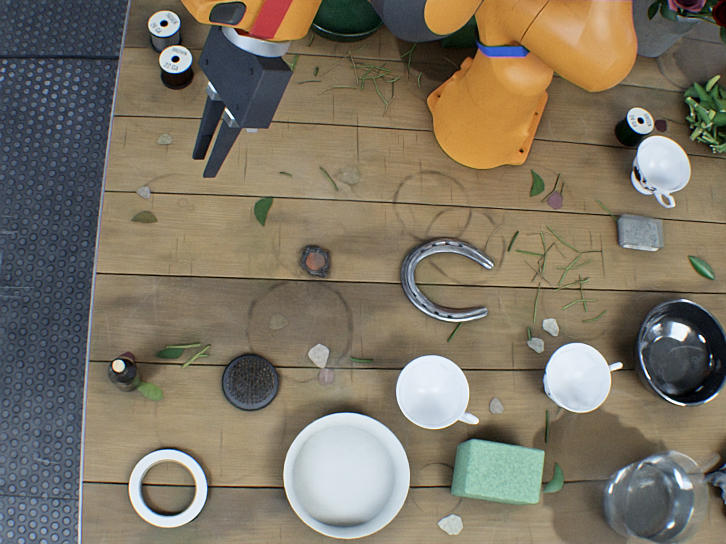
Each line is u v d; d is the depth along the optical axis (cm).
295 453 105.4
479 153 121.6
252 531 103.2
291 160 120.3
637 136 128.3
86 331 195.4
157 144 117.6
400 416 111.3
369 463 108.2
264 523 103.8
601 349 119.4
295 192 118.8
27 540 177.4
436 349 115.1
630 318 121.7
